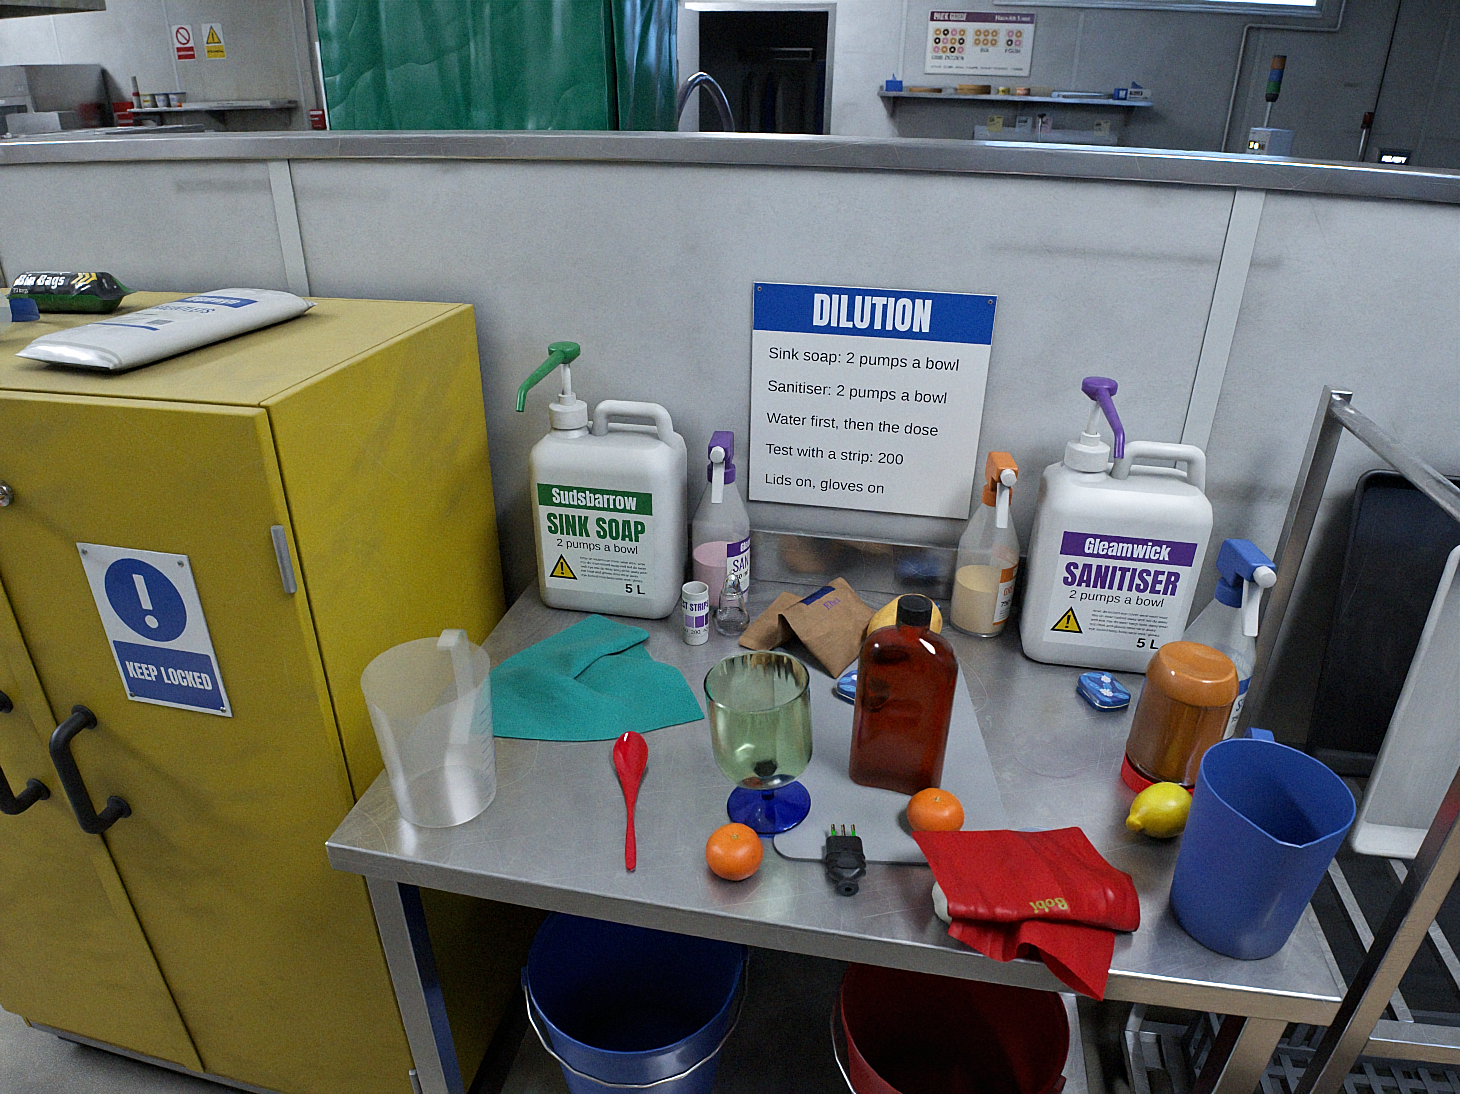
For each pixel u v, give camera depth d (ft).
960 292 3.628
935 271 3.611
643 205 3.716
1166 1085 4.905
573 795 2.993
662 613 3.958
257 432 2.668
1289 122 20.057
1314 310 3.394
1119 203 3.372
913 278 3.639
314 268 4.112
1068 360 3.660
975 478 3.952
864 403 3.887
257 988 3.983
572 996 4.338
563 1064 3.605
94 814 3.433
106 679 3.277
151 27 24.006
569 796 2.988
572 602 4.002
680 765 3.135
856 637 3.700
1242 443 3.664
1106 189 3.360
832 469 4.045
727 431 3.885
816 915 2.564
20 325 3.623
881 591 4.219
